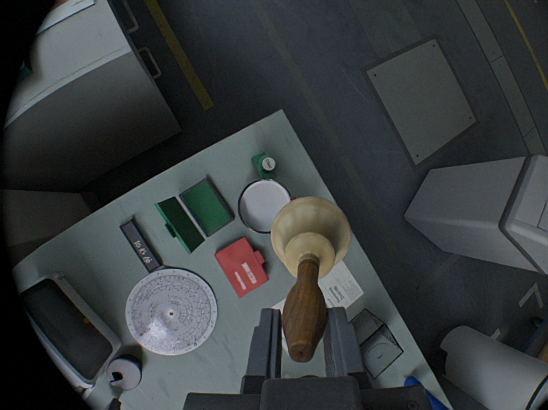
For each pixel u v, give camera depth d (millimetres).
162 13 1185
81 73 480
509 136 1844
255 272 476
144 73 616
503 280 1763
